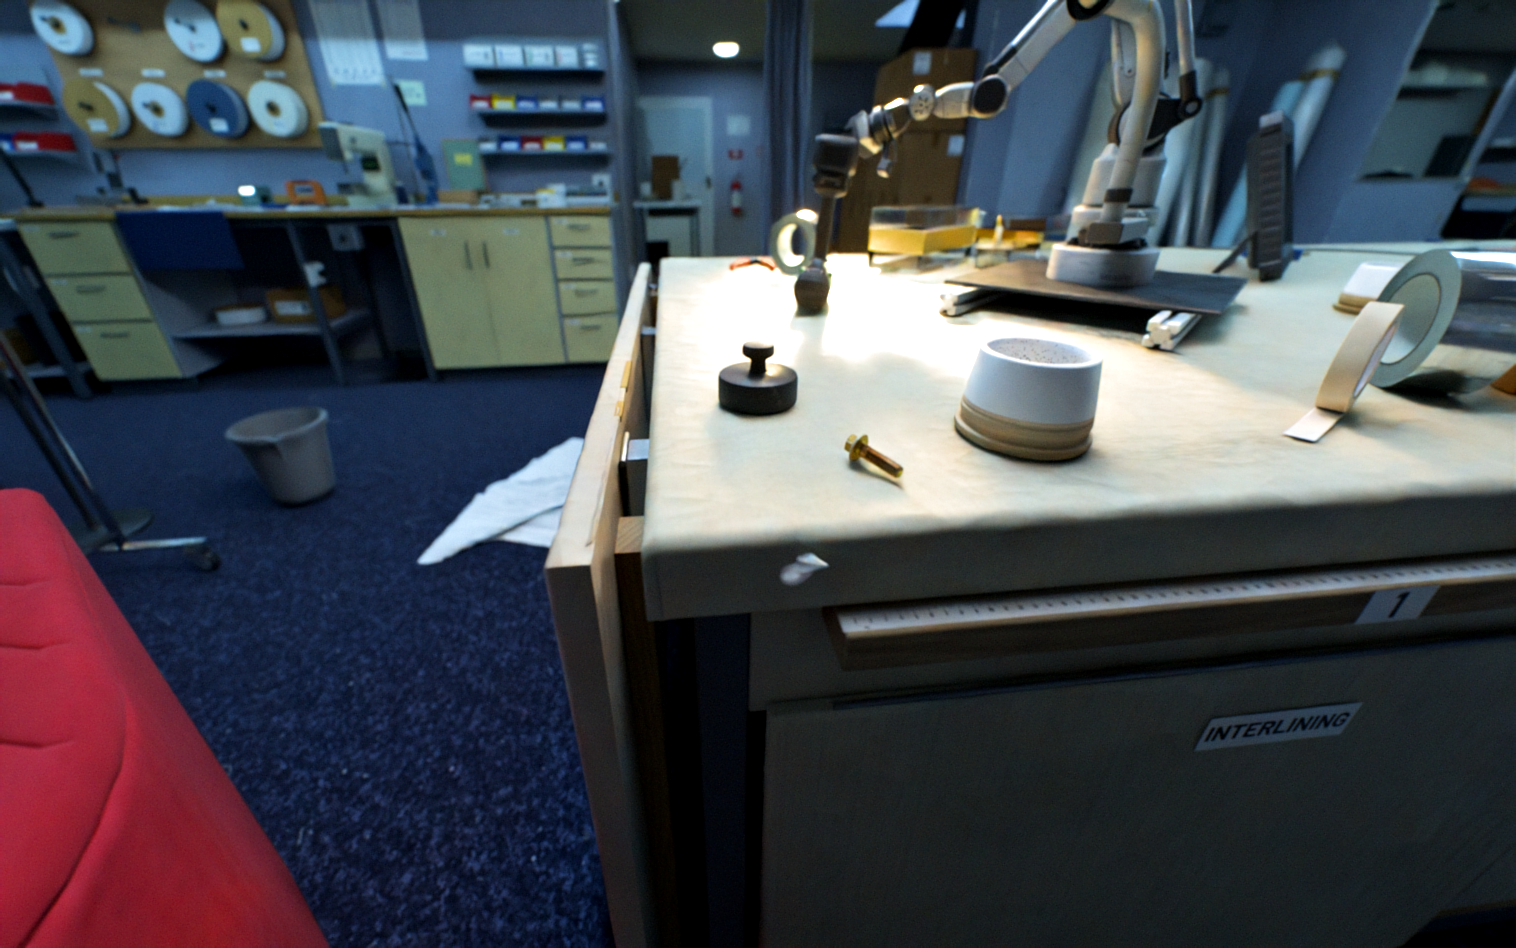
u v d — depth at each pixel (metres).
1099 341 0.672
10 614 0.369
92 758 0.288
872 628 0.321
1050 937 0.609
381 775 1.060
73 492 1.732
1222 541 0.349
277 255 3.304
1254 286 1.006
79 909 0.254
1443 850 0.619
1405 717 0.486
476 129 3.135
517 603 1.491
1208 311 0.641
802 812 0.449
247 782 1.049
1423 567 0.367
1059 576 0.346
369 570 1.624
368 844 0.949
